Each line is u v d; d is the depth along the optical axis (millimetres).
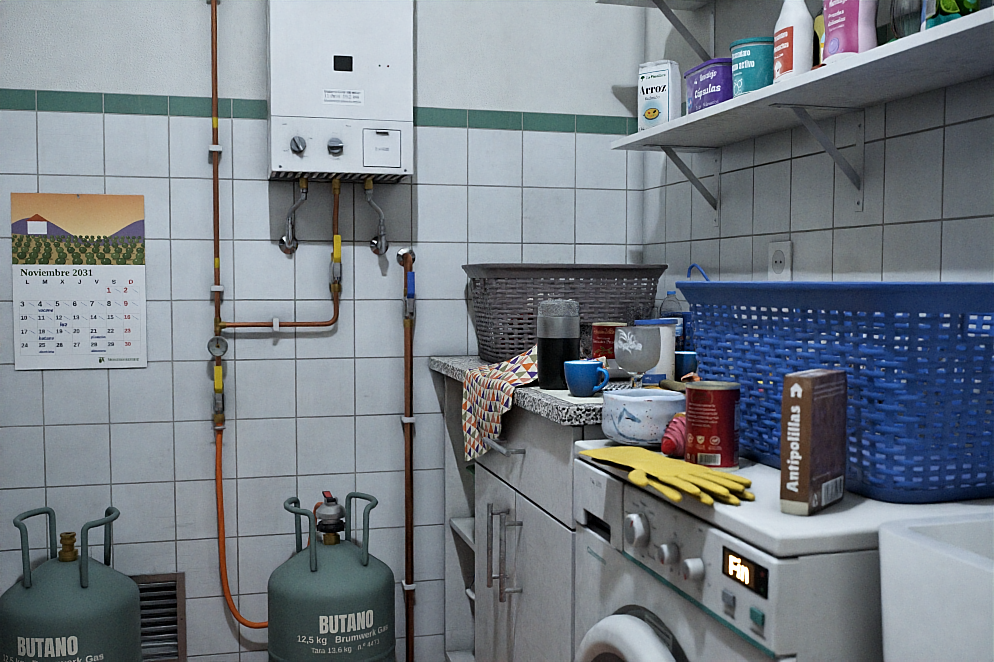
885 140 1727
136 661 2213
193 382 2459
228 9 2429
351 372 2559
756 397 1343
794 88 1599
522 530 1865
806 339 1215
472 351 2639
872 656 1015
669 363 1862
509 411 1941
